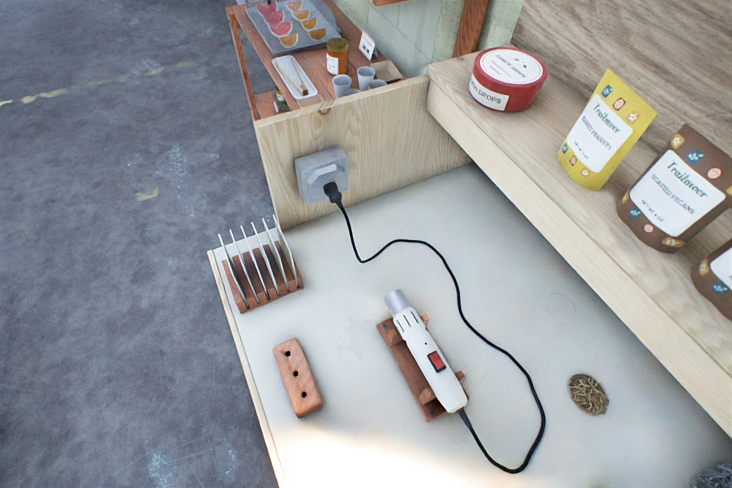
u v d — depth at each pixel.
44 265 1.868
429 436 0.684
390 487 0.638
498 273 0.882
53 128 2.445
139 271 1.861
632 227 0.542
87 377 1.570
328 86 1.219
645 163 0.625
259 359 0.755
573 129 0.594
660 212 0.502
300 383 0.692
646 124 0.490
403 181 1.009
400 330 0.725
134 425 1.473
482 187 1.036
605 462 0.667
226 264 0.820
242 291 0.793
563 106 0.709
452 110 0.753
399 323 0.726
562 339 0.794
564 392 0.733
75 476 1.373
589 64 0.692
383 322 0.793
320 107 0.723
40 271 1.848
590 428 0.698
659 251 0.525
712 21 0.518
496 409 0.712
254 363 0.750
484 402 0.719
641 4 0.586
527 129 0.668
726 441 0.691
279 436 0.678
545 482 0.648
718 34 0.517
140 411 1.502
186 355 1.632
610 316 0.826
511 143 0.646
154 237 1.979
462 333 0.796
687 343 0.482
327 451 0.666
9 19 3.222
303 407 0.669
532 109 0.701
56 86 2.701
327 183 0.797
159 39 3.095
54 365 1.595
